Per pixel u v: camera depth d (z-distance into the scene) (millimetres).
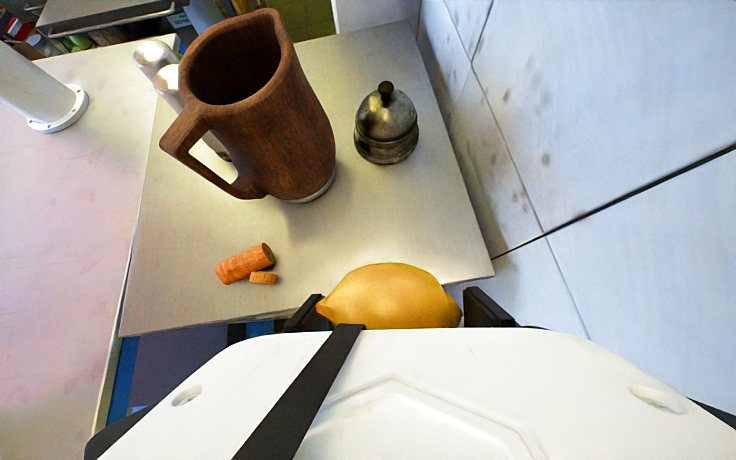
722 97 111
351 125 386
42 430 314
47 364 341
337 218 337
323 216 340
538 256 257
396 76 409
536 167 236
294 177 270
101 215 413
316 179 293
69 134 483
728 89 109
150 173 396
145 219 368
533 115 228
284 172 262
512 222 292
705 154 120
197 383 51
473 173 370
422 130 369
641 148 146
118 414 339
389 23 452
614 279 178
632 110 147
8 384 337
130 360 365
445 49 392
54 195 437
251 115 194
